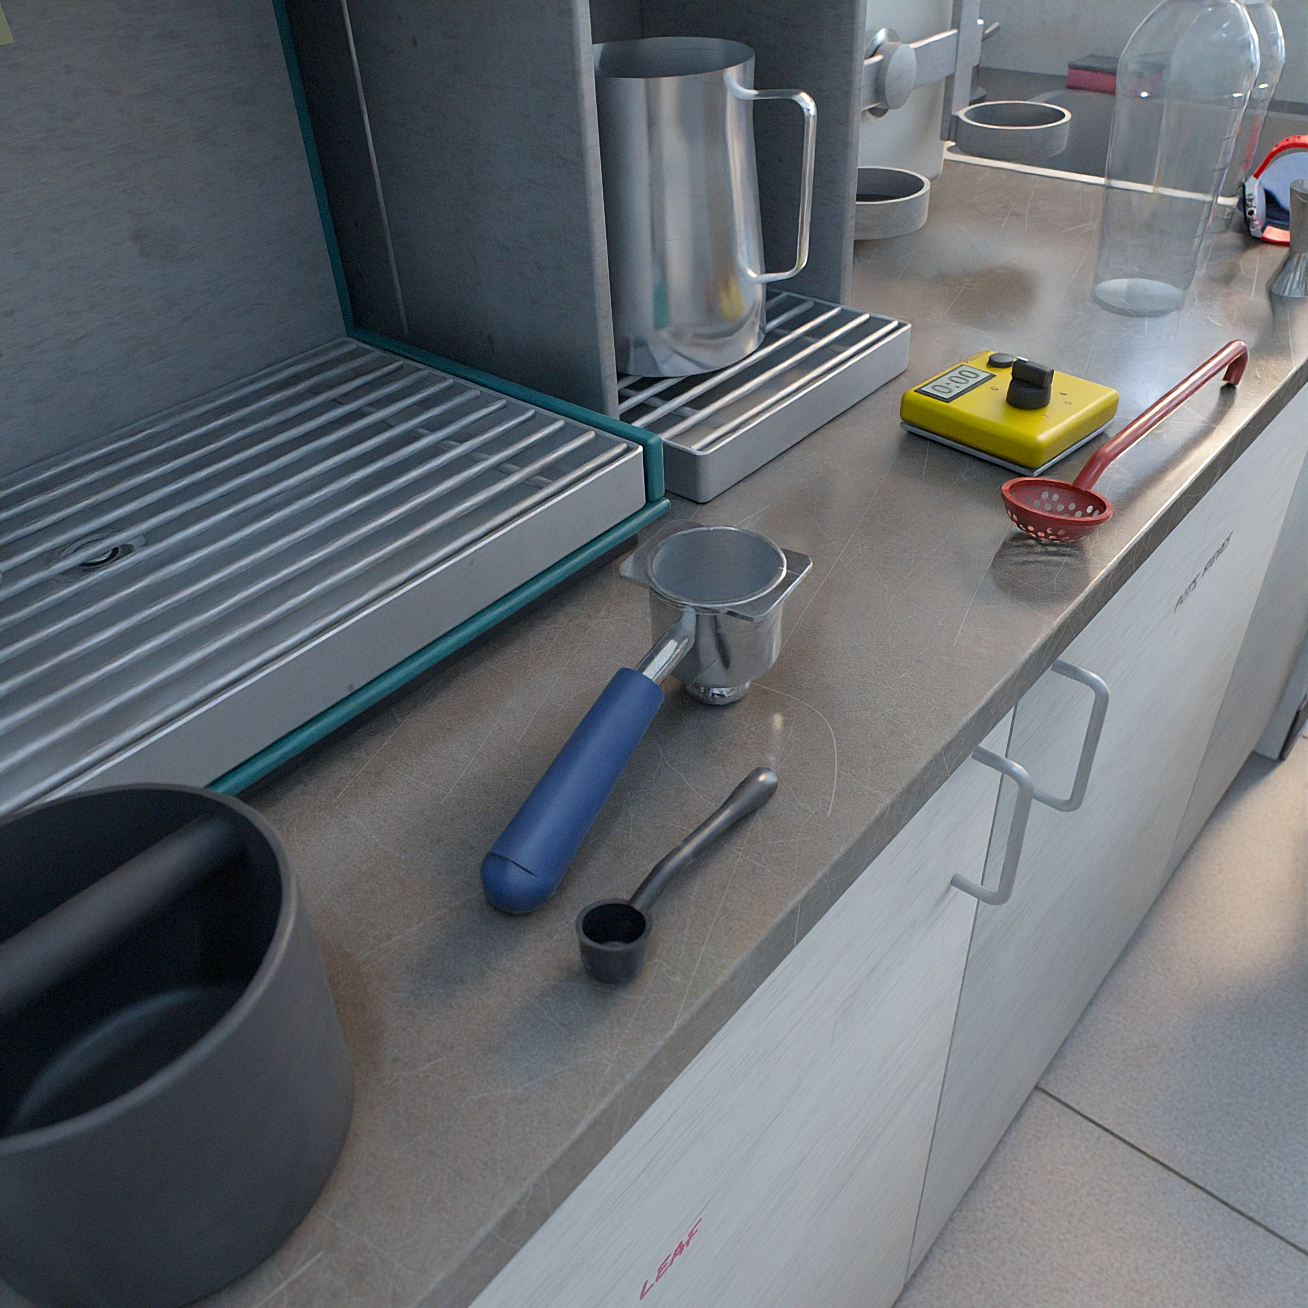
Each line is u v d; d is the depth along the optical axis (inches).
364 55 25.74
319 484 25.60
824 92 29.56
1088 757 26.92
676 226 26.88
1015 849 24.73
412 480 23.37
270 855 13.62
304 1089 12.97
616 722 18.04
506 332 27.32
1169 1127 51.68
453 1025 16.04
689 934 17.08
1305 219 33.49
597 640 22.84
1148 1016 56.15
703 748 20.24
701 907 17.47
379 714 21.29
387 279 29.40
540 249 25.14
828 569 24.42
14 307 23.01
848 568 24.42
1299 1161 50.20
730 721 20.76
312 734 19.45
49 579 23.04
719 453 26.30
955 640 22.32
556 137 23.21
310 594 20.14
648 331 28.29
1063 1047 55.05
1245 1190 49.32
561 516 22.50
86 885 14.72
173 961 15.89
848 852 18.35
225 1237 12.64
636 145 25.98
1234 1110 52.17
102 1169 10.99
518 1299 17.06
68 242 23.32
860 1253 34.66
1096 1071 53.99
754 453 27.44
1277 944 59.09
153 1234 11.94
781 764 19.83
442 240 27.18
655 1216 20.13
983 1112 41.88
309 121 26.41
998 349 32.70
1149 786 42.73
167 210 24.60
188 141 24.39
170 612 21.94
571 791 17.45
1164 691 37.91
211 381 26.87
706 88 25.39
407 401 26.03
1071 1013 49.44
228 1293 13.35
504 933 17.25
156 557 23.51
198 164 24.73
